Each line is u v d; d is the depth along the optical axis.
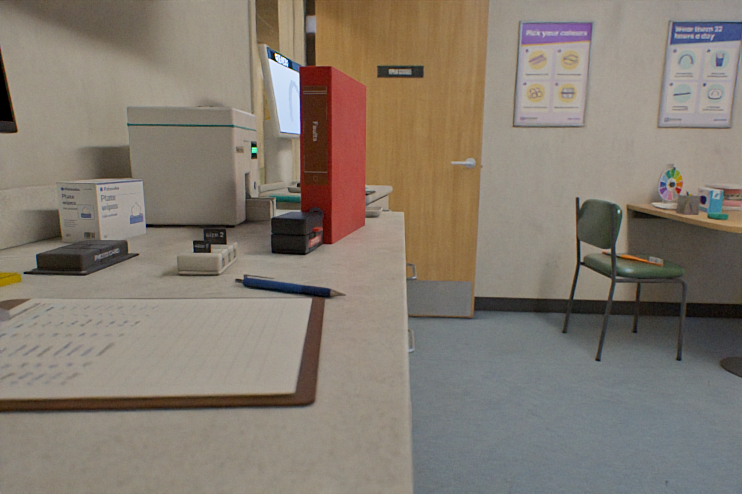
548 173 3.285
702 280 3.351
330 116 0.809
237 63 1.895
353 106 0.938
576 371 2.518
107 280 0.599
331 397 0.318
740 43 3.070
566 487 1.637
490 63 3.183
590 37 3.115
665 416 2.092
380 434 0.277
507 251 3.395
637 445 1.879
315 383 0.331
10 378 0.329
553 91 3.186
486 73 3.196
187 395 0.310
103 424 0.284
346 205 0.925
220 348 0.384
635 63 3.132
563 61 3.150
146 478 0.238
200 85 1.555
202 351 0.377
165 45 1.321
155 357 0.365
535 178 3.296
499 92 3.212
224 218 1.009
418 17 2.985
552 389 2.321
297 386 0.326
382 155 3.145
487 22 2.967
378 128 3.117
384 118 3.104
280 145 1.708
